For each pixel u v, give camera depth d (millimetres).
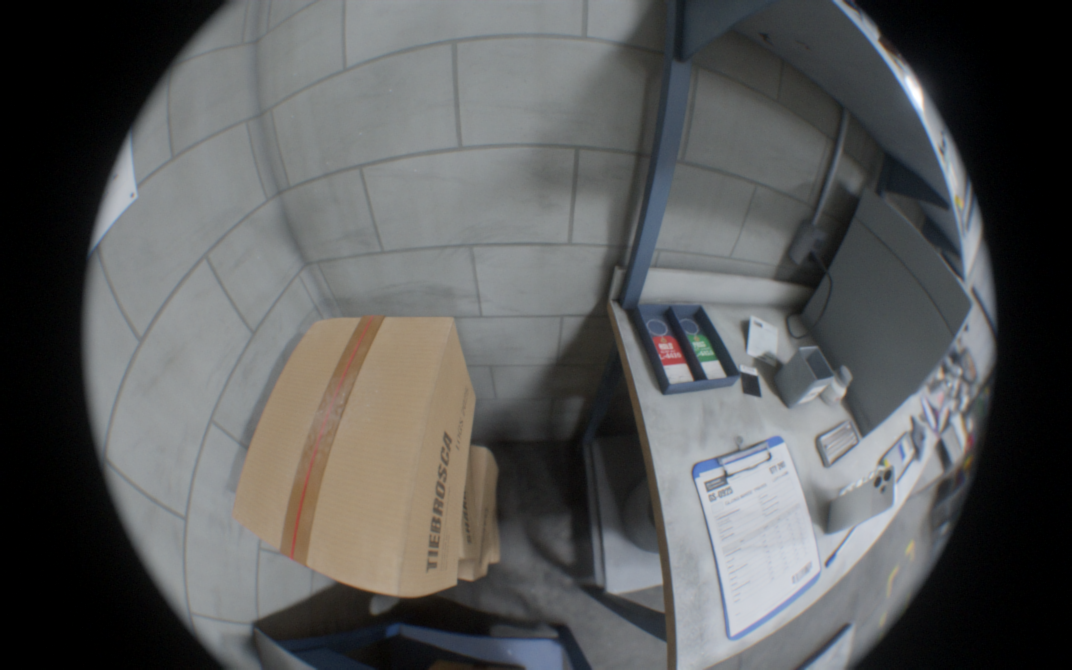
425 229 526
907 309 224
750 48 218
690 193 474
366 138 369
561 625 717
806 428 389
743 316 612
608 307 652
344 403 322
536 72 320
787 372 435
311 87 258
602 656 599
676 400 454
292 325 508
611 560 785
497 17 239
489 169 447
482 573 647
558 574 885
